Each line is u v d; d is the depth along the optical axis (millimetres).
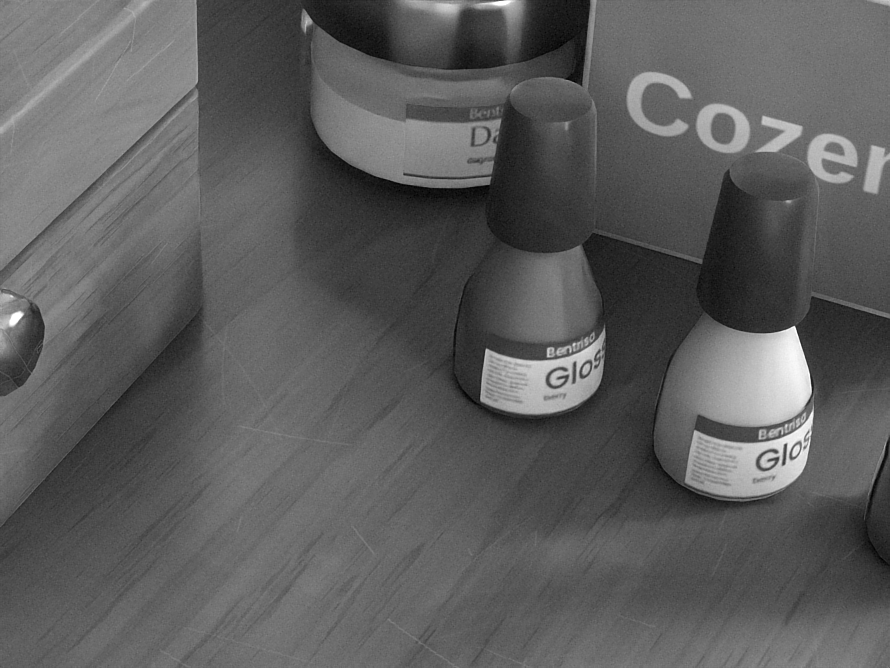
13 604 435
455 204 538
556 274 465
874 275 507
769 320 441
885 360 501
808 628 440
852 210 500
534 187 451
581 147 449
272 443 472
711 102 498
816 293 516
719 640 436
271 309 505
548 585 445
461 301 486
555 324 468
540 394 475
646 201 520
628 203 522
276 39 588
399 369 492
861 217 500
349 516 457
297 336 499
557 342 470
